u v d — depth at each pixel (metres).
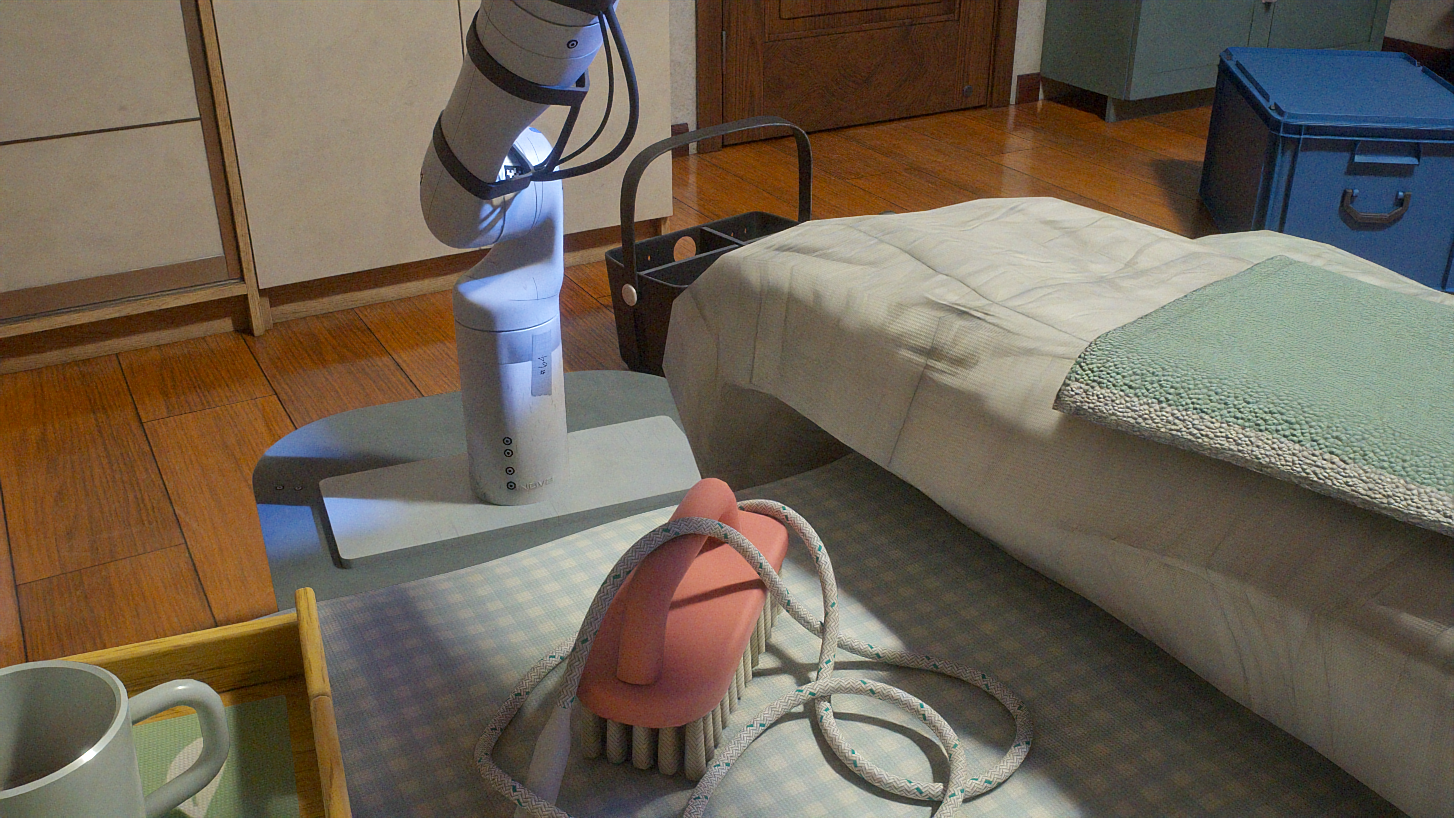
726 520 0.645
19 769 0.524
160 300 2.230
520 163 1.099
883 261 0.768
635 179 1.998
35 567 1.689
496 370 1.161
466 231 1.093
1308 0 3.711
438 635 0.676
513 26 0.941
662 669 0.568
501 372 1.162
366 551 1.153
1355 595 0.510
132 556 1.712
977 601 0.702
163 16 2.079
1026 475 0.640
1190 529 0.565
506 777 0.549
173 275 2.238
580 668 0.558
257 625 0.615
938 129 3.541
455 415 1.405
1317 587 0.518
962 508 0.699
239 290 2.289
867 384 0.734
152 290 2.230
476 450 1.210
